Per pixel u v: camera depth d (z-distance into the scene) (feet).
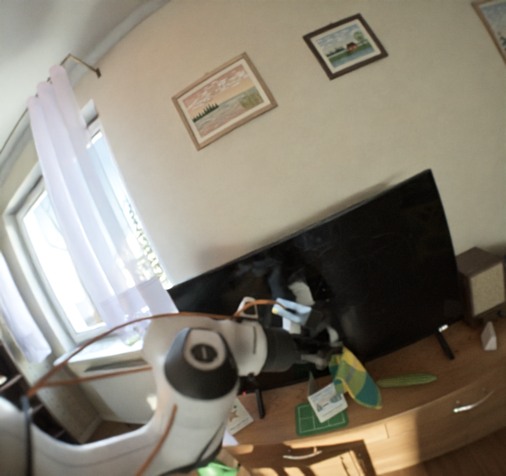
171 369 0.618
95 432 4.596
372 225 1.772
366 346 1.980
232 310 2.223
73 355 0.578
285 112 2.583
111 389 4.069
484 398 1.122
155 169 3.112
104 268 2.675
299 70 2.429
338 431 1.563
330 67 2.317
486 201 2.127
